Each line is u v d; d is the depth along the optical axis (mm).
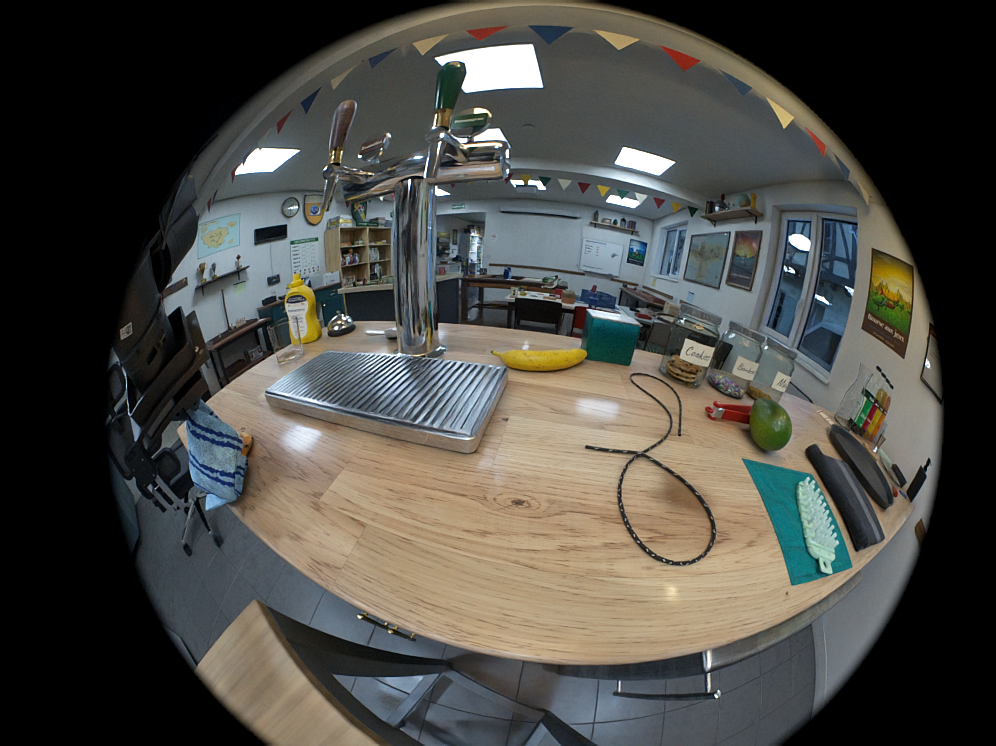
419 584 137
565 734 231
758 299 1563
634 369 474
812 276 882
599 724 405
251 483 161
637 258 4750
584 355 449
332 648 133
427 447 248
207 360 82
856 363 560
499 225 4802
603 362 484
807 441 319
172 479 367
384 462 224
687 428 318
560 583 149
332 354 376
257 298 1891
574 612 131
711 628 107
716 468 252
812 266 842
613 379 423
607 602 137
